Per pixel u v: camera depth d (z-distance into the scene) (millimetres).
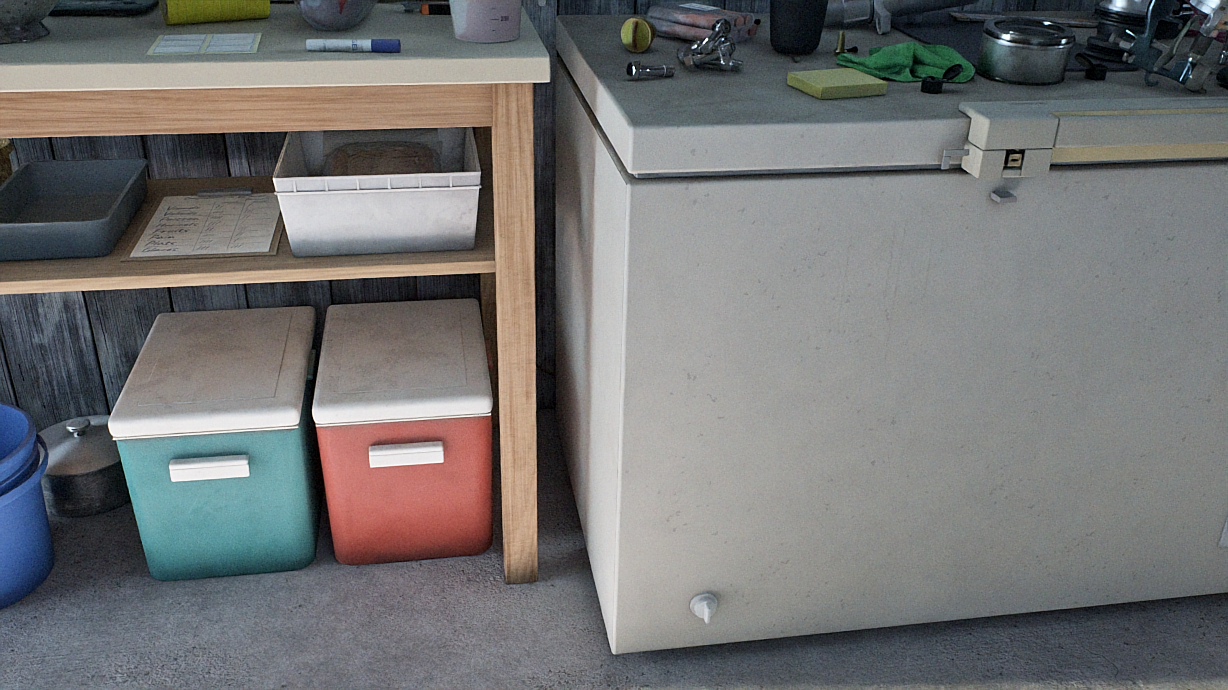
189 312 2028
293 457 1770
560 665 1685
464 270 1642
